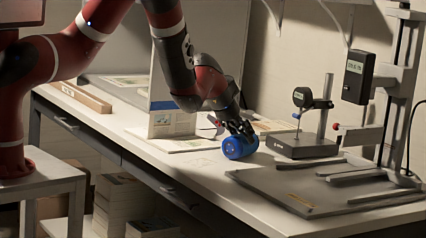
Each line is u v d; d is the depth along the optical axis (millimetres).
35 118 3099
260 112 2930
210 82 2036
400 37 2062
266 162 2233
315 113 2659
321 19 2608
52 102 2815
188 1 2644
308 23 2667
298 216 1802
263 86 2906
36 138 3126
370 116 2433
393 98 2132
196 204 2030
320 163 2215
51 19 3779
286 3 2764
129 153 2369
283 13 2782
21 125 1945
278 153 2347
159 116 2315
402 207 1951
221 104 2124
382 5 2362
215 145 2323
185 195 2094
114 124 2476
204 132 2504
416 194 2032
